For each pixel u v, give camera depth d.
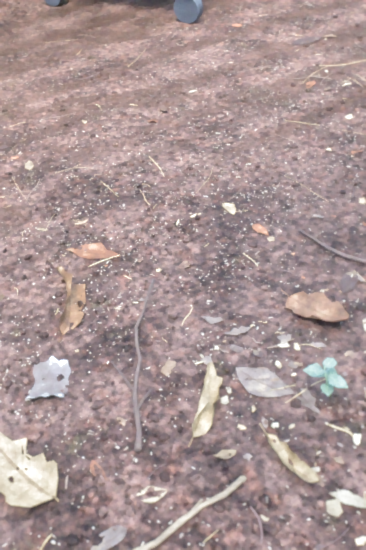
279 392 0.763
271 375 0.783
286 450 0.704
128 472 0.702
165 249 0.991
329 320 0.830
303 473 0.676
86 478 0.701
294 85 1.378
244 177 1.126
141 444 0.723
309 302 0.871
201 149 1.210
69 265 0.984
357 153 1.142
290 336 0.828
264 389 0.769
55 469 0.700
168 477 0.691
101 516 0.666
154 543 0.635
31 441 0.745
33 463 0.722
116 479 0.695
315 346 0.811
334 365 0.730
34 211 1.108
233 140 1.223
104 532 0.651
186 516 0.652
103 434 0.741
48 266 0.984
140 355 0.826
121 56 1.592
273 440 0.714
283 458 0.688
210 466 0.699
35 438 0.746
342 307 0.845
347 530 0.631
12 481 0.707
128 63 1.555
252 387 0.772
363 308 0.854
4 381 0.816
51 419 0.767
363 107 1.273
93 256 0.995
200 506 0.658
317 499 0.655
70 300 0.917
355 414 0.728
